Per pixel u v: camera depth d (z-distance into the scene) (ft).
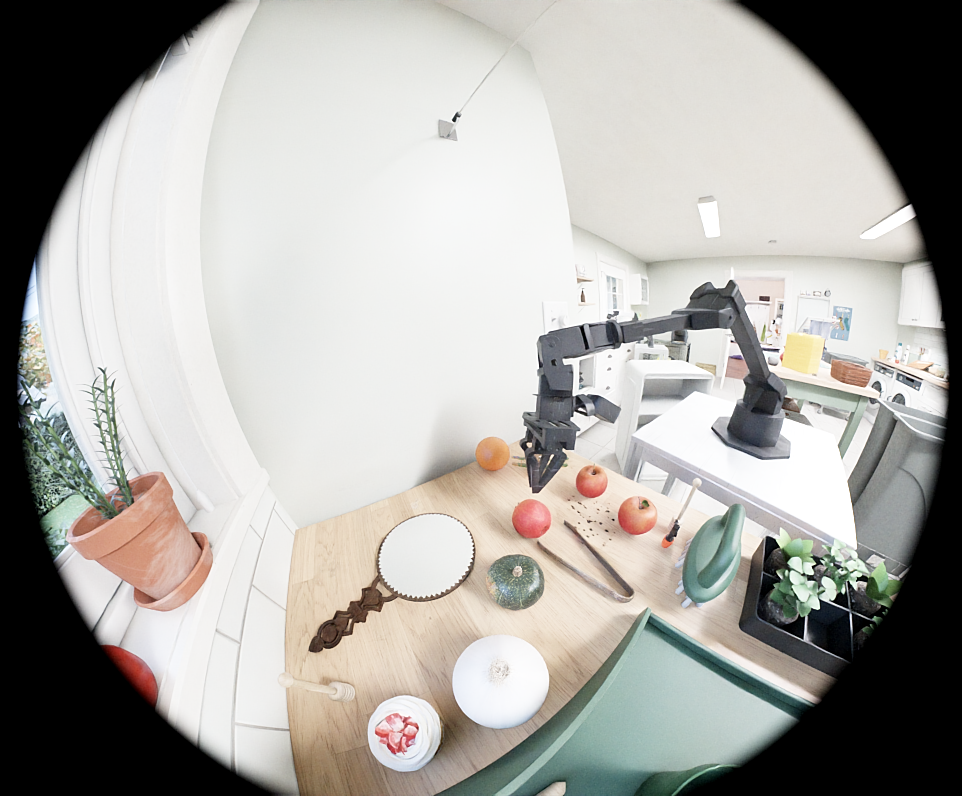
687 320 0.783
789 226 2.621
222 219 0.502
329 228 0.847
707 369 9.741
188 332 0.440
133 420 0.249
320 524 1.015
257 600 0.376
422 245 1.156
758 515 0.567
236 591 0.316
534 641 0.466
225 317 0.653
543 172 1.507
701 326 0.744
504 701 0.219
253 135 0.403
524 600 0.556
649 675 0.241
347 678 0.300
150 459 0.293
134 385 0.268
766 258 5.534
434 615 0.587
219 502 0.527
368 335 1.115
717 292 0.731
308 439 1.017
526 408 1.950
